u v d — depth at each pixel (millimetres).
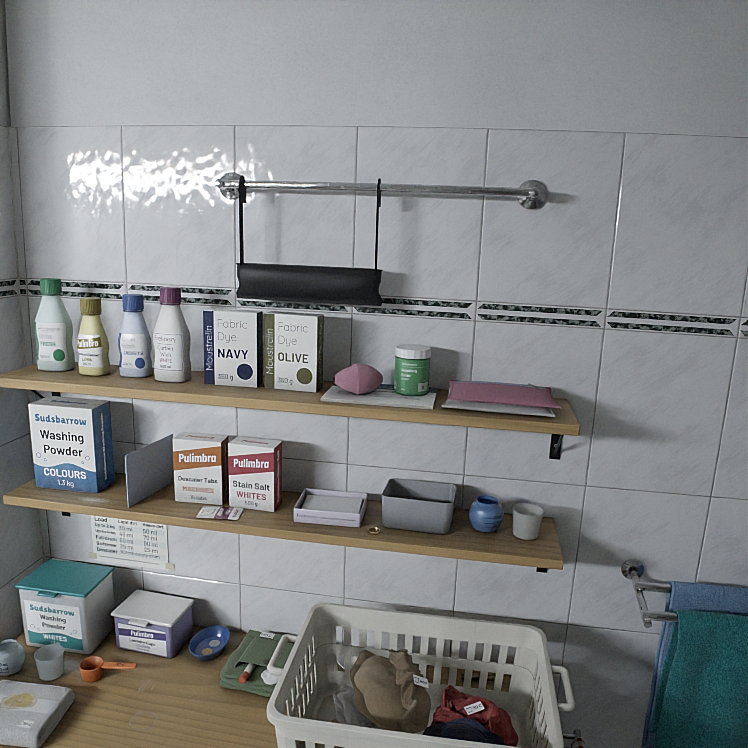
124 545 1545
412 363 1227
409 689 1124
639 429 1287
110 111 1328
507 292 1271
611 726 1444
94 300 1302
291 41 1239
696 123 1156
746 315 1207
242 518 1296
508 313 1280
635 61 1150
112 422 1479
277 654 1163
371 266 1303
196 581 1537
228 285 1361
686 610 1198
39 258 1419
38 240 1410
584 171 1199
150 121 1319
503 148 1214
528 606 1411
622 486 1318
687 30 1124
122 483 1441
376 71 1227
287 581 1495
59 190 1376
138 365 1320
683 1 1115
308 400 1207
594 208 1211
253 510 1335
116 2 1276
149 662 1416
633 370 1264
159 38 1278
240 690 1344
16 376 1300
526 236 1242
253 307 1364
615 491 1323
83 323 1315
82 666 1355
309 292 1257
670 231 1197
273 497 1323
